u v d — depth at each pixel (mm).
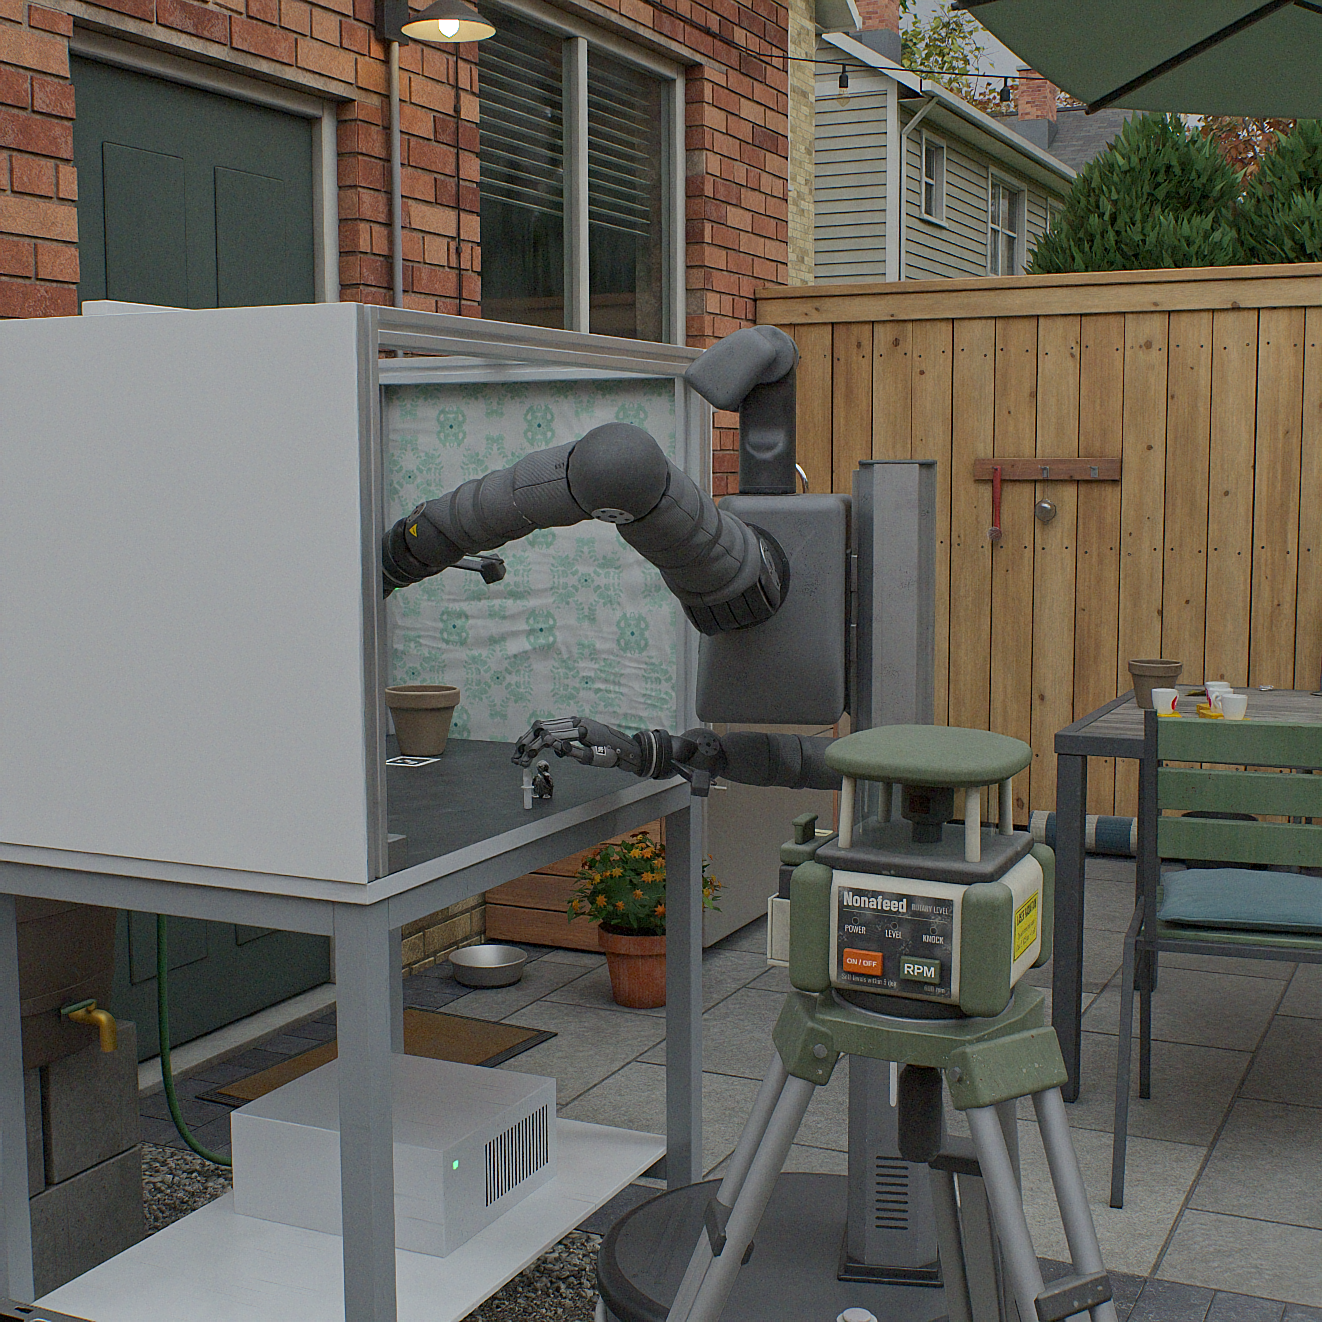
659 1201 2479
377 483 1893
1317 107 4365
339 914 1940
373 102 4234
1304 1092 3651
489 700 2874
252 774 1950
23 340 2027
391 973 2953
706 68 5885
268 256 4030
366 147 4204
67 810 2067
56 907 2588
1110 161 6873
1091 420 5892
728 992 4367
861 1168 2232
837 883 1350
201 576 1954
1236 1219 3039
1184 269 5691
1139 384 5814
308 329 1865
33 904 2555
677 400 2645
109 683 2022
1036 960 1415
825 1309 2159
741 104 6153
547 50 5297
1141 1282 2807
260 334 1891
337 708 1895
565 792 2429
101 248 3567
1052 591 6000
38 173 3289
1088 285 5839
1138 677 3864
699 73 5880
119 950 3699
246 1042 3943
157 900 2044
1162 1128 3460
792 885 1357
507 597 2842
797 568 2097
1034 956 1399
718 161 5998
